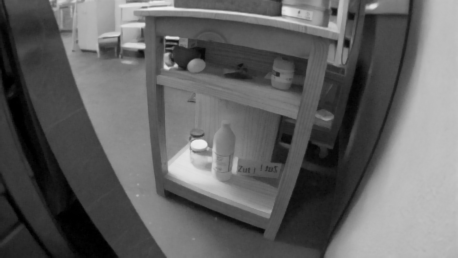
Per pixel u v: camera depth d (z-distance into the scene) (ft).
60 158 0.813
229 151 3.199
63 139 0.835
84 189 0.890
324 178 4.206
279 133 3.907
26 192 0.685
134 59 10.411
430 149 0.984
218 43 2.932
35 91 0.733
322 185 4.038
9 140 0.611
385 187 1.584
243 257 2.788
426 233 0.748
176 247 2.856
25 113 0.821
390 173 1.567
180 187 3.348
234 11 2.110
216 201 3.150
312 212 3.484
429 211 0.801
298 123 2.192
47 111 0.780
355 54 3.390
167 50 10.269
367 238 1.551
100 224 0.924
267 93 2.301
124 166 4.158
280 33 1.919
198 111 3.919
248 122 3.610
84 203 0.877
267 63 2.780
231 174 3.524
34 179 0.734
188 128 5.459
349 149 3.758
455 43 0.753
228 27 2.091
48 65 0.784
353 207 2.353
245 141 3.776
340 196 3.291
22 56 0.676
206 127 3.988
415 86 1.376
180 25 2.282
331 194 3.834
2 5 0.632
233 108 3.618
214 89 2.439
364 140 2.820
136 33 11.505
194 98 6.742
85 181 0.901
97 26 10.792
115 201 1.018
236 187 3.354
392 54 2.112
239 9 2.078
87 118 0.946
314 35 1.790
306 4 1.712
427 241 0.707
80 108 0.919
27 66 0.698
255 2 1.986
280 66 2.251
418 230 0.839
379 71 2.670
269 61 2.759
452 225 0.556
